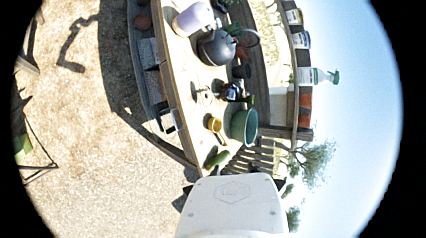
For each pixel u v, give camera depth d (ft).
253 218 0.183
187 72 1.313
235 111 2.217
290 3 1.200
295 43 1.328
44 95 0.925
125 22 2.533
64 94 1.486
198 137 1.494
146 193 3.370
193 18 0.881
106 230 1.666
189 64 1.327
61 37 1.000
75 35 1.376
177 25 1.013
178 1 1.028
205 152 1.609
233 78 2.125
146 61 2.405
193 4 0.796
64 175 1.238
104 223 1.747
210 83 1.629
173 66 1.164
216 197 0.301
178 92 1.243
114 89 2.703
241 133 1.861
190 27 1.004
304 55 1.525
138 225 2.779
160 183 3.878
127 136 3.060
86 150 2.001
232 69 2.061
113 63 2.569
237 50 1.891
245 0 1.738
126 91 3.001
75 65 1.643
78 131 1.857
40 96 0.804
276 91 2.620
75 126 1.789
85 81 1.977
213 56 1.294
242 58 2.448
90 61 1.996
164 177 4.038
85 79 1.969
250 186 0.329
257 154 3.681
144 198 3.261
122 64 2.794
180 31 1.078
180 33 1.111
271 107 2.609
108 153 2.540
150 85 2.567
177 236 0.167
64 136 1.481
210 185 0.385
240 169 4.486
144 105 2.647
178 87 1.233
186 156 1.986
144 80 2.599
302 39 1.200
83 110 1.995
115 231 1.931
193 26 0.987
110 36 2.293
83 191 1.614
